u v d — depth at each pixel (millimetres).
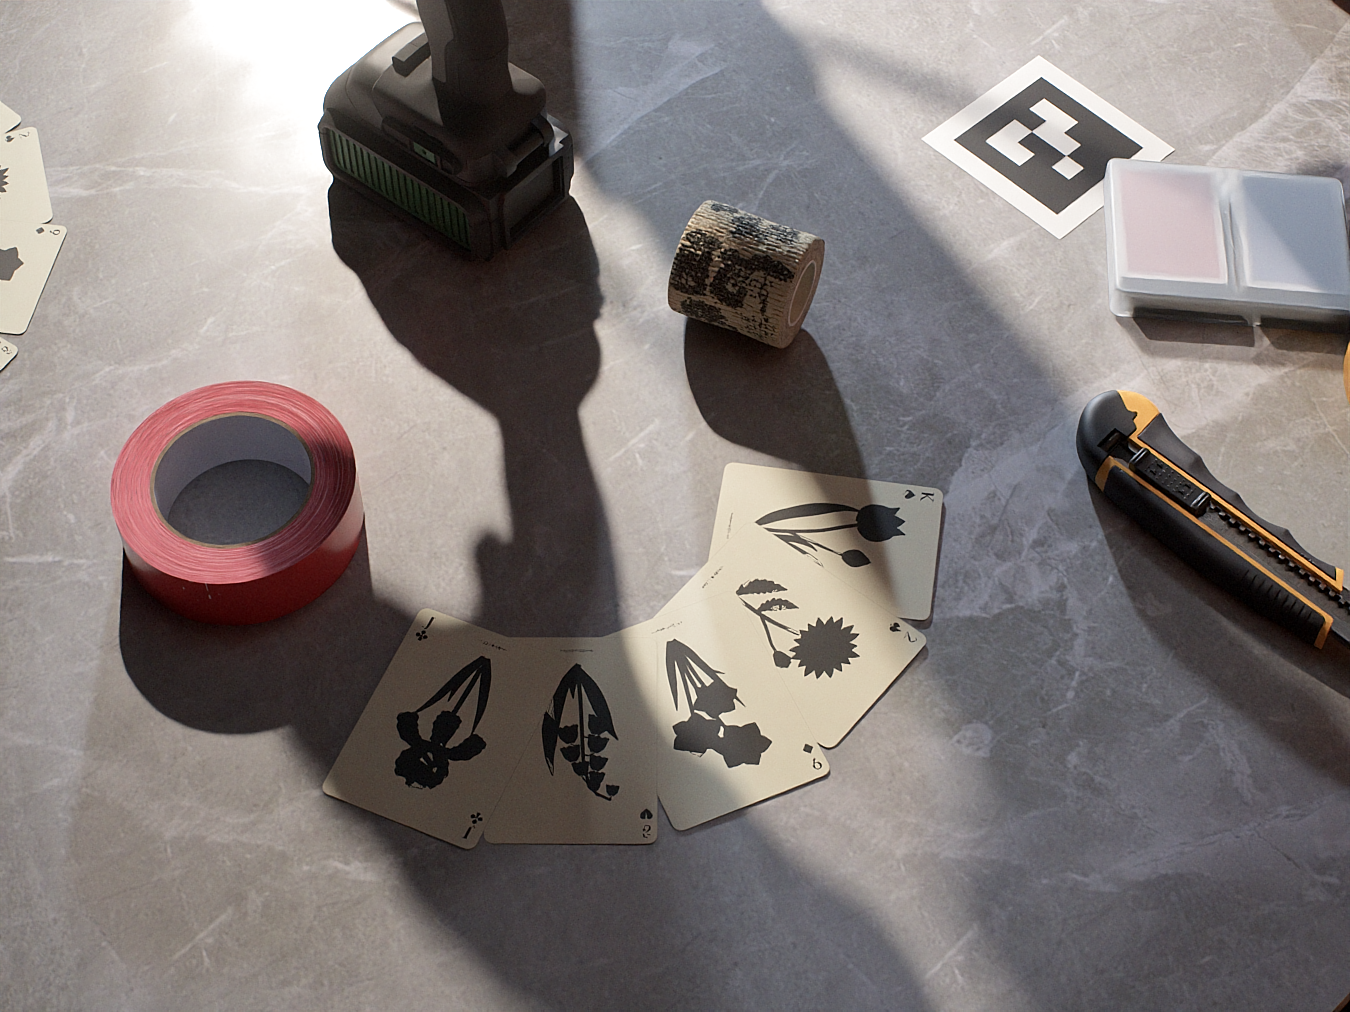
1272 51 1085
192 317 982
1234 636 895
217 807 848
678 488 933
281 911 824
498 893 830
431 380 963
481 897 829
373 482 933
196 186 1026
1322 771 860
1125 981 811
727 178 1030
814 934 822
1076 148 1043
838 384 964
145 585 897
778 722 871
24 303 986
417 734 866
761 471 937
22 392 958
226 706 873
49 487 930
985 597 904
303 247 1005
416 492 930
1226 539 905
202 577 871
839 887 833
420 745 863
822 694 878
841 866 838
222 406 917
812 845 842
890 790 856
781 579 907
